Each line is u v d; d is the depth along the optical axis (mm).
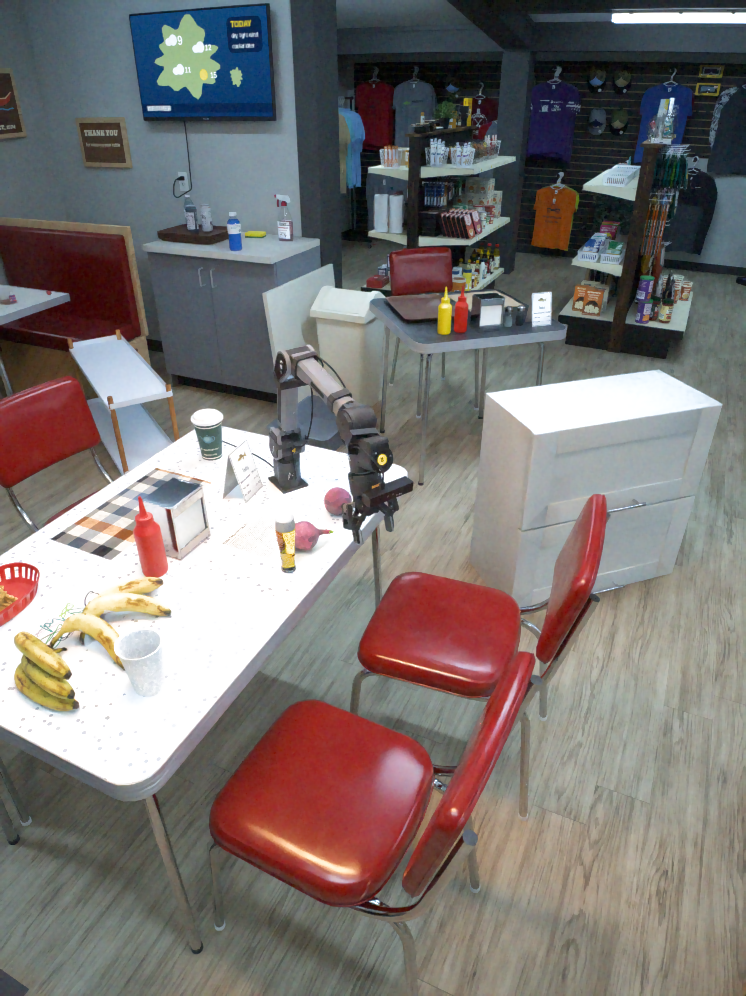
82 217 4726
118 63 4011
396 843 1293
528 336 3034
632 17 4499
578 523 1664
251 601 1479
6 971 1509
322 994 1479
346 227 8594
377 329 3908
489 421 2433
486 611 1843
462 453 3650
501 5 4729
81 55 4089
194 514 1621
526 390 2441
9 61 4098
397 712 2164
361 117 7729
